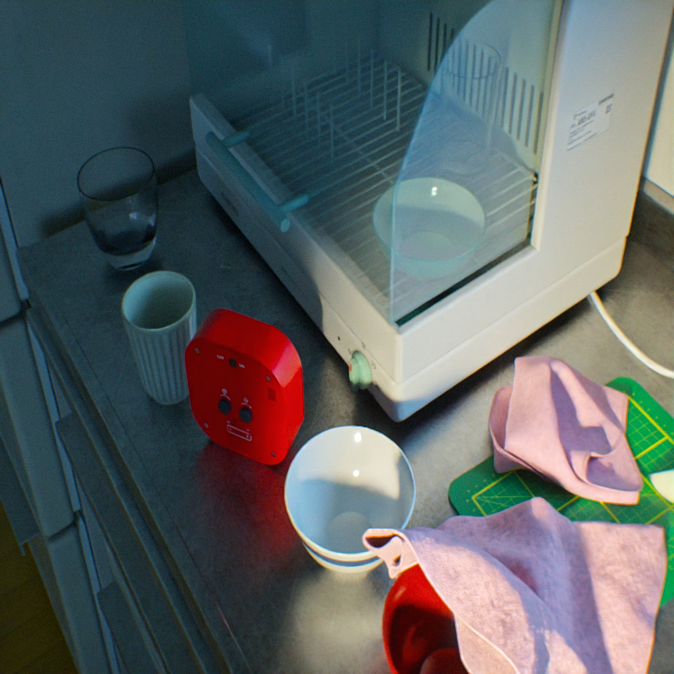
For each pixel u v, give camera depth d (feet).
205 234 3.593
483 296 2.820
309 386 3.035
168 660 3.161
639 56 2.766
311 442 2.605
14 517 4.759
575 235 2.987
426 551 2.239
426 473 2.782
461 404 2.962
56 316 3.289
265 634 2.448
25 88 3.470
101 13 3.522
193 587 2.538
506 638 2.135
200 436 2.908
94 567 4.840
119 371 3.111
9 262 3.760
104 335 3.231
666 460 2.777
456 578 2.235
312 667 2.382
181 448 2.879
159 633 3.229
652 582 2.477
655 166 3.360
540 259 2.924
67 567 4.692
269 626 2.462
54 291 3.395
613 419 2.874
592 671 2.338
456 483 2.740
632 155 2.983
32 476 4.305
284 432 2.700
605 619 2.400
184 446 2.883
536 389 2.795
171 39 3.746
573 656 2.230
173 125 3.925
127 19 3.595
